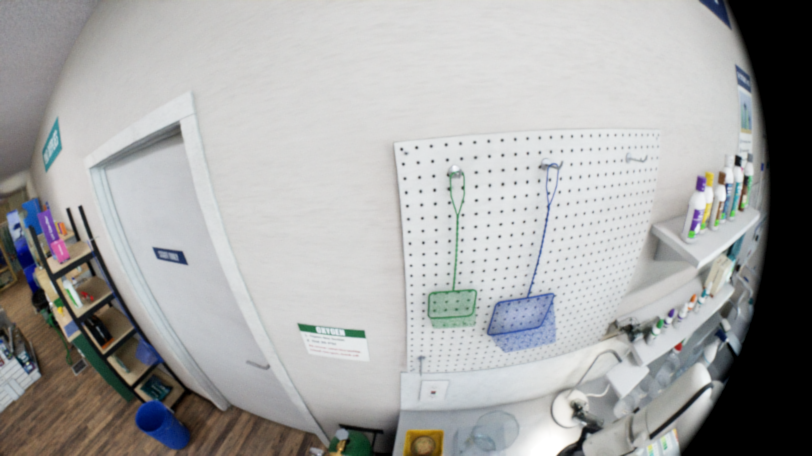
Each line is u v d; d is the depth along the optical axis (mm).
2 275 2510
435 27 340
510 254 398
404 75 383
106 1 521
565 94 298
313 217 515
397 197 451
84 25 601
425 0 328
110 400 1117
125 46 543
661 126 204
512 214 378
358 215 485
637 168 252
